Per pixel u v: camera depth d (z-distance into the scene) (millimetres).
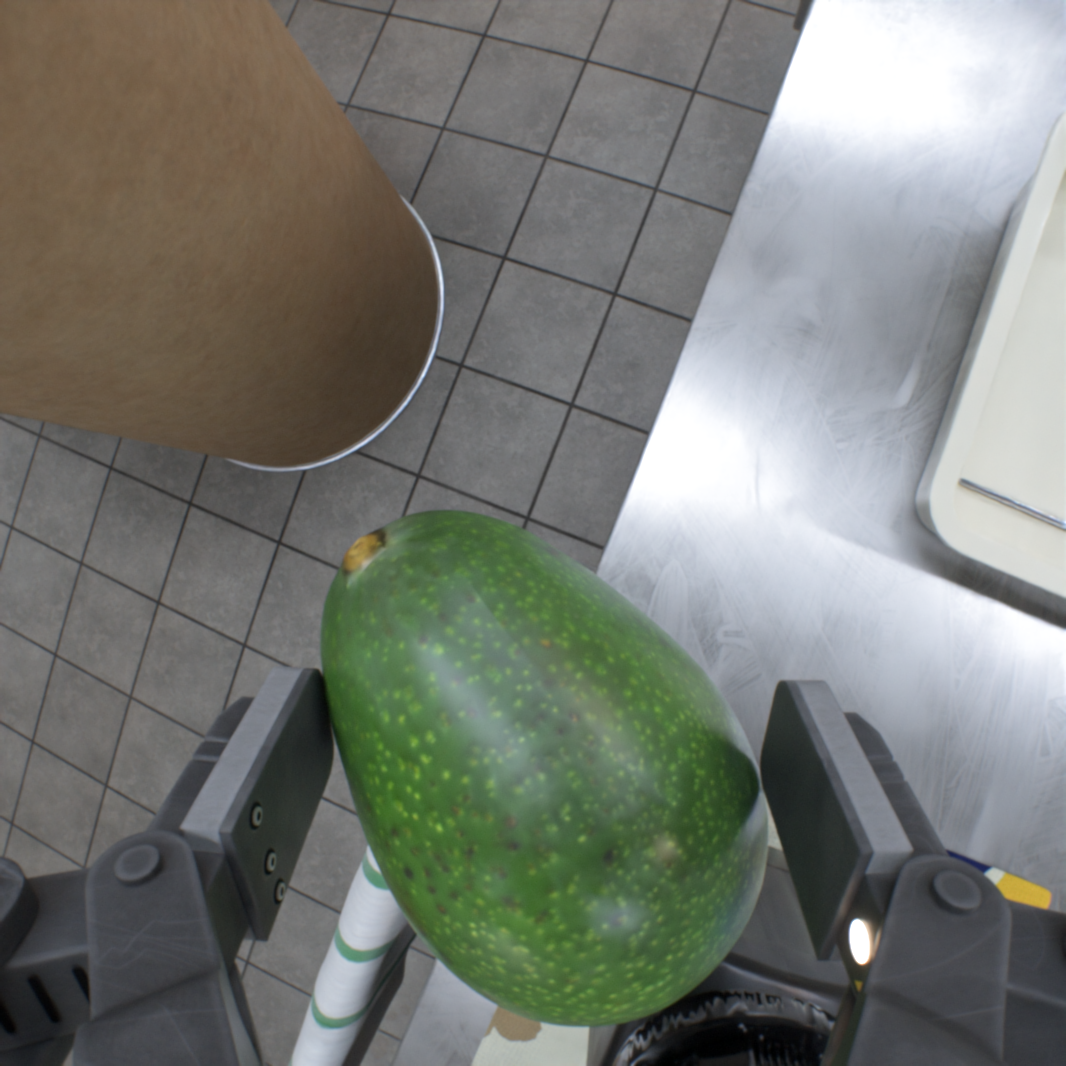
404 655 98
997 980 59
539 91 1144
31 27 349
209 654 1244
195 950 63
